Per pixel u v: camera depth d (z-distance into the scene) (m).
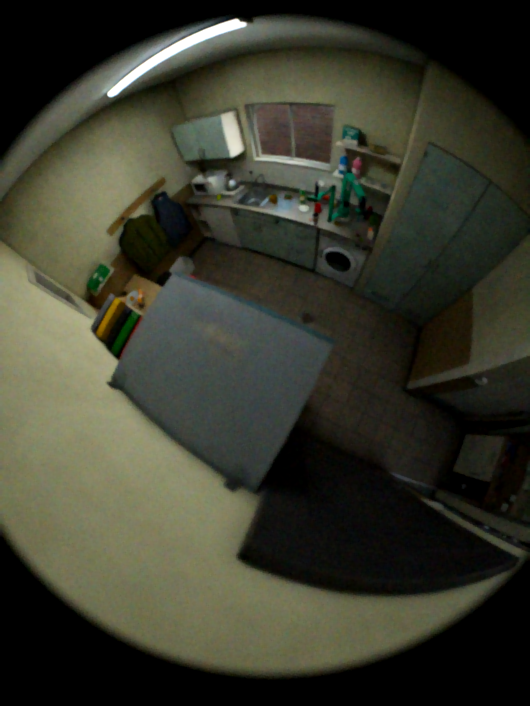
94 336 0.845
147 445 0.374
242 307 0.584
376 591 0.129
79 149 0.596
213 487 0.371
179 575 0.111
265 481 0.456
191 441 0.485
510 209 0.451
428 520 0.443
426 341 1.992
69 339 0.536
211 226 2.669
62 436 0.186
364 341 2.353
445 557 0.175
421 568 0.155
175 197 2.092
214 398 0.515
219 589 0.113
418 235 1.259
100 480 0.181
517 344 0.594
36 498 0.063
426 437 1.903
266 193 2.144
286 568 0.173
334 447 1.945
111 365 0.682
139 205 1.685
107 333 0.895
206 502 0.303
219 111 1.166
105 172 1.043
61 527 0.064
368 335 2.369
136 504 0.191
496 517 0.535
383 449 1.951
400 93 0.438
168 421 0.506
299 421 2.166
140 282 2.082
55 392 0.255
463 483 1.480
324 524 0.324
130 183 1.400
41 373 0.250
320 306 2.543
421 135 0.524
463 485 1.339
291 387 0.505
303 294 2.616
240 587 0.128
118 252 1.802
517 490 0.573
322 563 0.187
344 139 1.090
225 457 0.466
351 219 1.840
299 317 2.526
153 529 0.166
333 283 2.626
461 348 1.245
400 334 2.326
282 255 2.620
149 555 0.118
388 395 2.131
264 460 0.457
